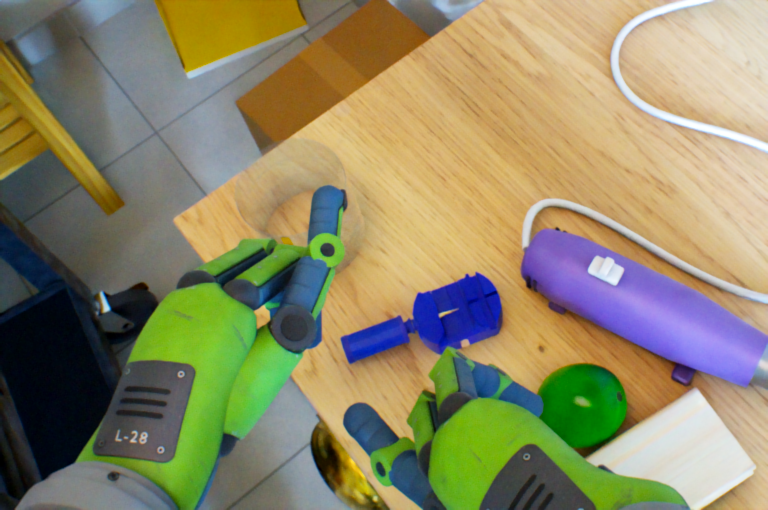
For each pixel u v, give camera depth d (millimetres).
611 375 658
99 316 1517
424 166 809
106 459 389
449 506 386
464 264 761
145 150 1821
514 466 365
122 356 1619
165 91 1885
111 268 1704
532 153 805
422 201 793
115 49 1950
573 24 867
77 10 1932
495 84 843
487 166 803
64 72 1933
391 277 762
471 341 724
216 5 1976
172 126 1842
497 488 365
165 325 418
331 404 716
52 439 1356
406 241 776
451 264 762
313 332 441
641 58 842
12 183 1813
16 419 905
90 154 1829
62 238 1744
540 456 365
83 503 355
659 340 673
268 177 818
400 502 676
